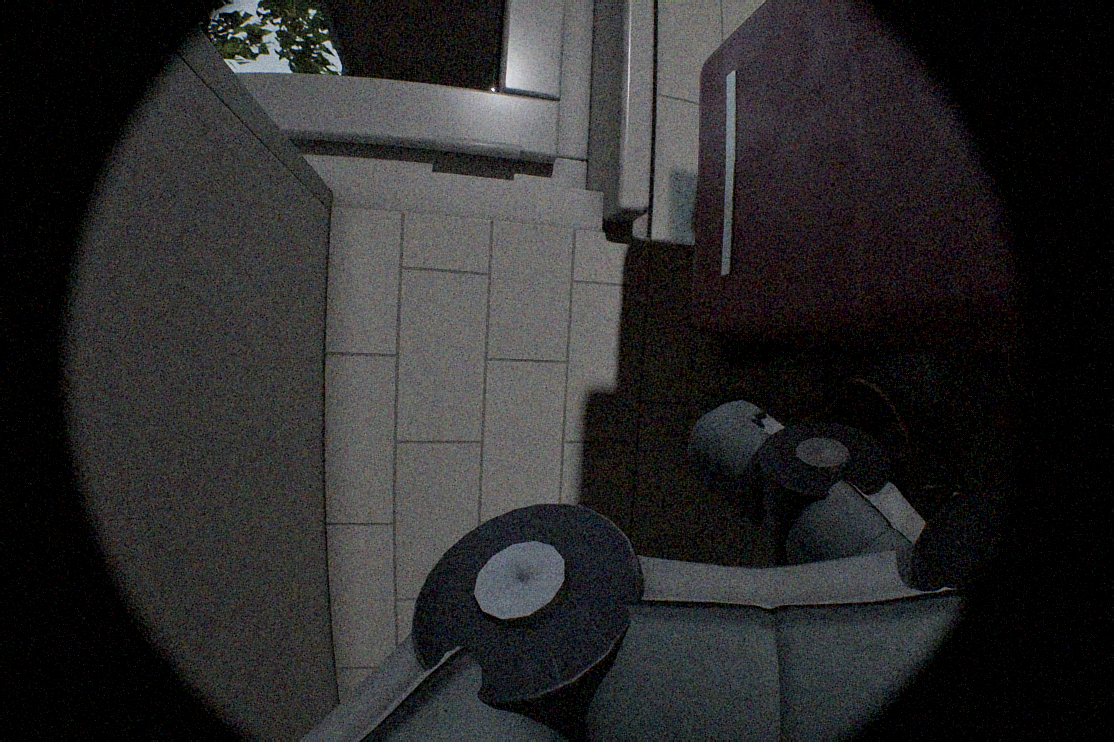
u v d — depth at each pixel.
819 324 0.172
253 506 0.217
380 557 0.366
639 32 0.350
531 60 0.403
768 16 0.192
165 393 0.142
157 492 0.135
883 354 0.383
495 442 0.381
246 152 0.190
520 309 0.377
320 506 0.343
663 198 0.398
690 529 0.430
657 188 0.396
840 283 0.159
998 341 0.088
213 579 0.171
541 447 0.390
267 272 0.229
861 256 0.121
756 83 0.206
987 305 0.084
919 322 0.104
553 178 0.438
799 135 0.179
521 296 0.376
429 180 0.361
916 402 0.347
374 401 0.356
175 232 0.142
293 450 0.280
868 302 0.118
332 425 0.351
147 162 0.119
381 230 0.348
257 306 0.219
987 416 0.282
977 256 0.085
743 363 0.394
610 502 0.409
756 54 0.205
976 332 0.090
